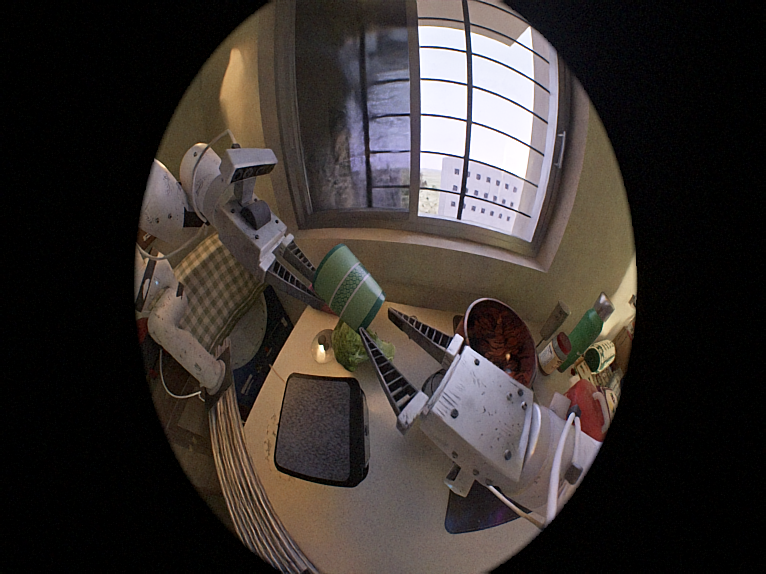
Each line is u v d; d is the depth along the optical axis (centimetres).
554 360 19.3
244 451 12.8
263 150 10.7
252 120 22.8
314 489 14.0
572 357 16.3
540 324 36.3
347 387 19.8
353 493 14.9
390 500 14.1
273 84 20.0
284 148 36.8
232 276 41.7
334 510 11.6
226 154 5.5
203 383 15.1
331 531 7.9
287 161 40.1
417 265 43.7
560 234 21.5
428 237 43.1
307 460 11.1
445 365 13.7
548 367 21.2
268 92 20.2
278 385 29.8
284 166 41.3
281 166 39.9
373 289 21.1
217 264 33.2
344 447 13.5
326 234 49.3
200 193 6.2
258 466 12.9
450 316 46.3
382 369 13.2
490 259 35.2
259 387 55.3
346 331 27.7
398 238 42.8
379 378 12.7
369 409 28.4
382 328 44.8
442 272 42.6
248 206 11.3
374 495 14.9
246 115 21.0
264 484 10.5
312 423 14.9
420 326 16.7
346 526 9.4
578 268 20.5
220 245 33.5
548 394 18.8
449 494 13.2
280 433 12.4
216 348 29.4
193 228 7.6
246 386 46.1
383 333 43.5
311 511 10.2
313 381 19.5
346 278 19.5
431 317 46.7
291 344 39.9
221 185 8.2
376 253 45.2
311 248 51.0
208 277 28.7
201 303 25.2
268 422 21.6
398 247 42.1
